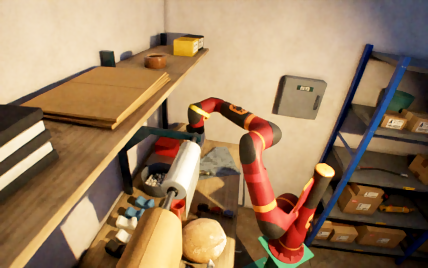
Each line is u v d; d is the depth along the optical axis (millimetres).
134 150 1389
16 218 278
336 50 1441
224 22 1480
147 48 1338
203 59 1638
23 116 329
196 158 870
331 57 1471
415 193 1904
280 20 1412
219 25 1496
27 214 286
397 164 1622
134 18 1110
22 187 327
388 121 1241
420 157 1479
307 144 1854
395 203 1784
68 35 692
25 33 537
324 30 1393
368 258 1894
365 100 1575
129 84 677
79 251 919
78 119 498
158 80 741
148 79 729
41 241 269
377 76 1473
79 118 503
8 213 283
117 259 952
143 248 489
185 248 966
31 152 342
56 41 647
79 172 371
